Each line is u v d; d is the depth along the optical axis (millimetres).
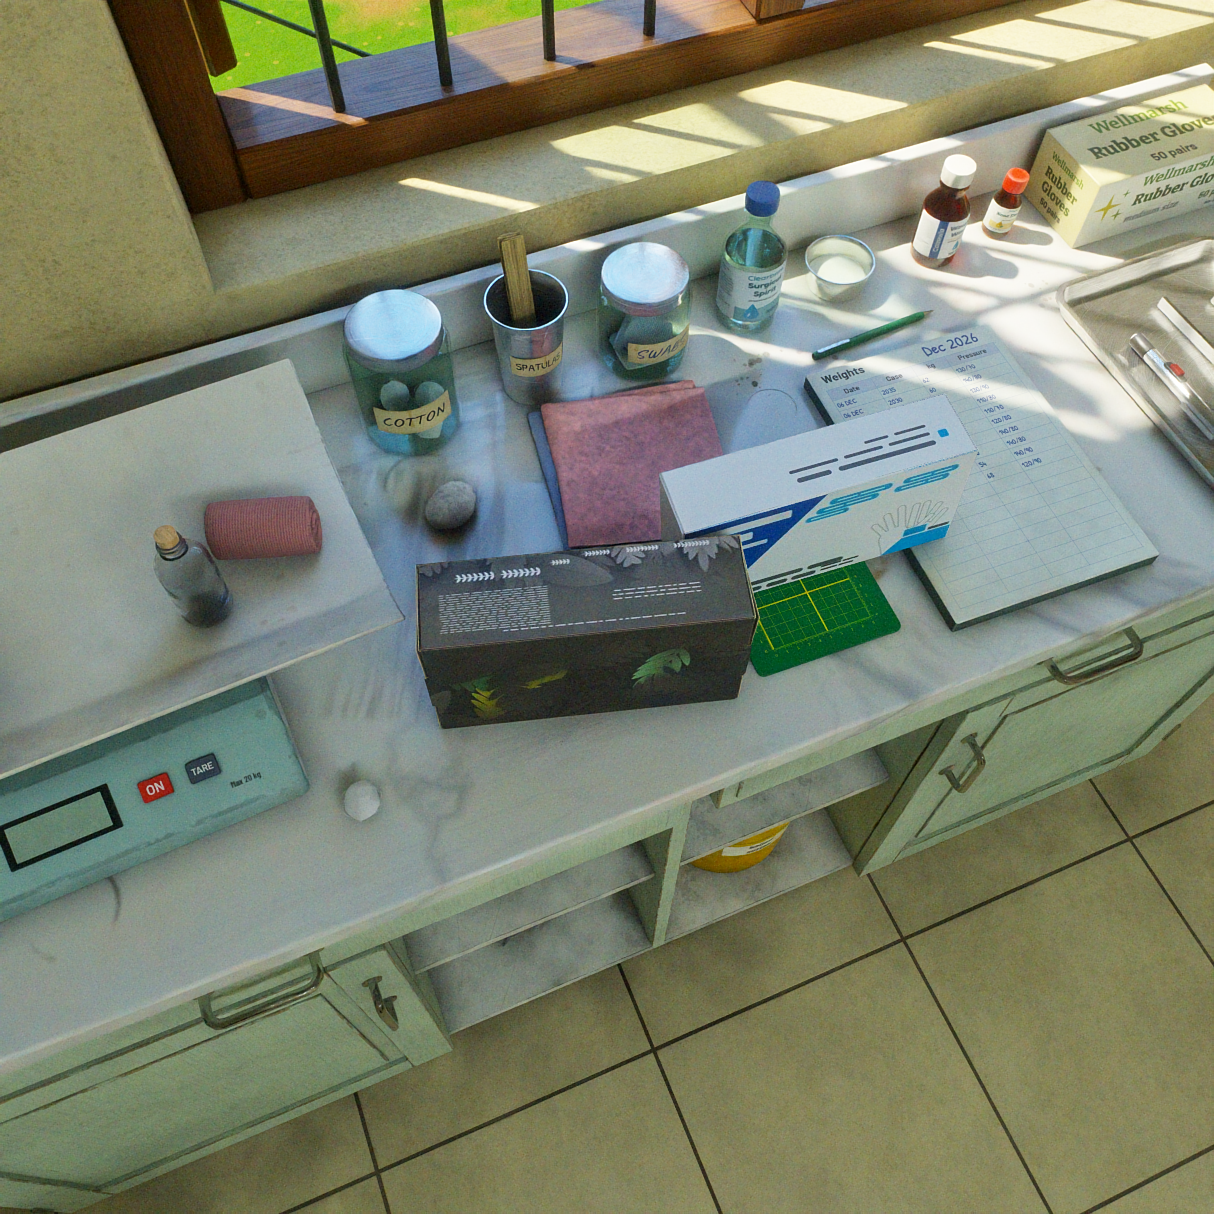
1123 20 1200
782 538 891
